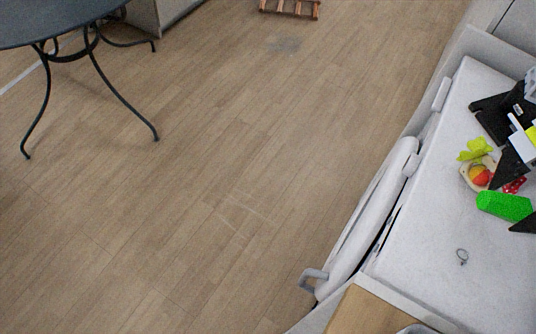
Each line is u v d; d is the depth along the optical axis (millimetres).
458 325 454
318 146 1632
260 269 1319
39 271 1232
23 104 1633
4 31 846
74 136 1558
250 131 1646
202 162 1541
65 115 1616
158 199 1433
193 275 1286
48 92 1401
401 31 2150
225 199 1458
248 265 1323
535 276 497
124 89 1724
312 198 1491
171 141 1584
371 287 443
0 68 1750
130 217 1382
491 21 730
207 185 1485
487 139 635
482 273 496
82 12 900
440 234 526
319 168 1571
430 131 727
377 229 702
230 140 1611
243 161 1559
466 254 511
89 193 1419
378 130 1710
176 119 1650
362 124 1721
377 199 721
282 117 1703
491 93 703
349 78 1880
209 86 1772
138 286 1246
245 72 1841
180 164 1527
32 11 895
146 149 1552
